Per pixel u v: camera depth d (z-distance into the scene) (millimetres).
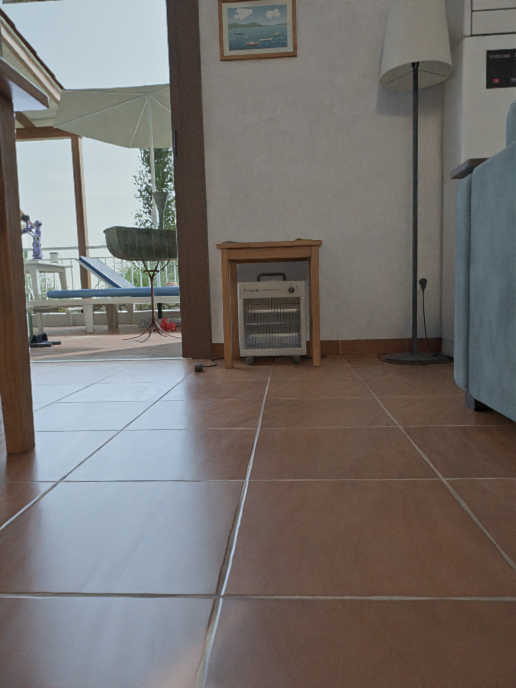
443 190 2335
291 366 2160
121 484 856
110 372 2149
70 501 790
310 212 2446
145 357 2644
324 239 2456
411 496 769
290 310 2257
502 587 530
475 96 2044
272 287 2214
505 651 437
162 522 707
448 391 1538
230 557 607
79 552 630
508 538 632
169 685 410
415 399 1441
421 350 2476
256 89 2399
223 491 811
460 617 484
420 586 536
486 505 729
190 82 2366
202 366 2089
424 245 2430
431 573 560
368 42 2345
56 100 5359
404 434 1098
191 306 2482
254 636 466
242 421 1253
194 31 2340
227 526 688
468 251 1226
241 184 2452
